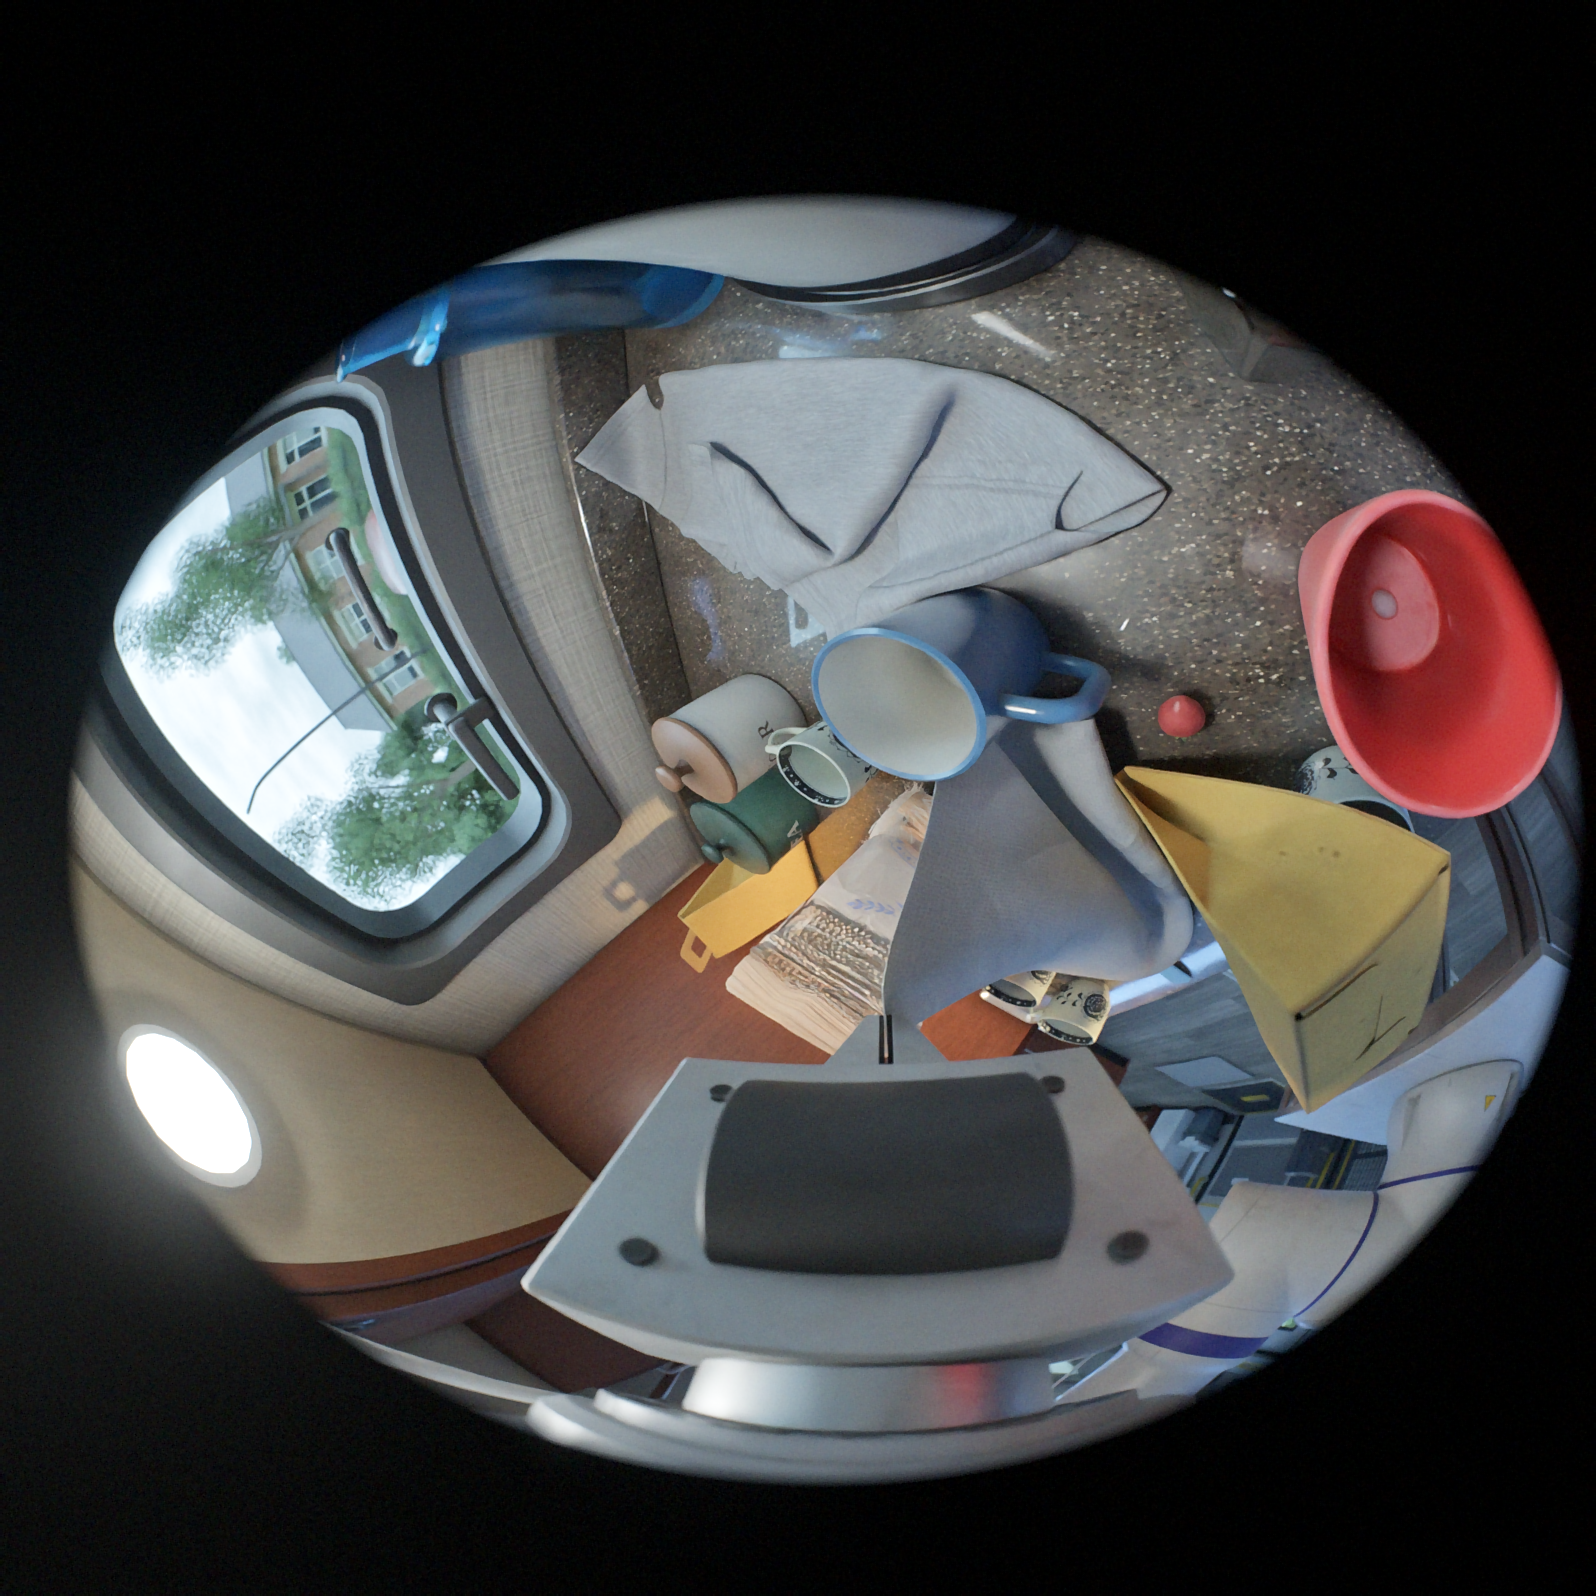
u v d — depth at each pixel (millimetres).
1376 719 73
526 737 335
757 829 436
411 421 75
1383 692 76
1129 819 213
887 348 93
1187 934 254
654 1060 516
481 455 142
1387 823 60
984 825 207
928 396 102
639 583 314
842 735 212
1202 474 81
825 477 171
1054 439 103
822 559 210
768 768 373
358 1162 130
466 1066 426
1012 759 272
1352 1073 68
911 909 179
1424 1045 97
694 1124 77
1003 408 100
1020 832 214
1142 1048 2125
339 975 251
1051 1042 2427
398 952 332
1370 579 56
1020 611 181
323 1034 219
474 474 151
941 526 172
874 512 175
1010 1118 52
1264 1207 134
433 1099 300
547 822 451
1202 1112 2133
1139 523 120
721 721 326
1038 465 119
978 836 203
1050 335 55
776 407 146
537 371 104
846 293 57
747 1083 70
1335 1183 564
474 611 228
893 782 368
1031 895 199
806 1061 522
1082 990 377
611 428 180
